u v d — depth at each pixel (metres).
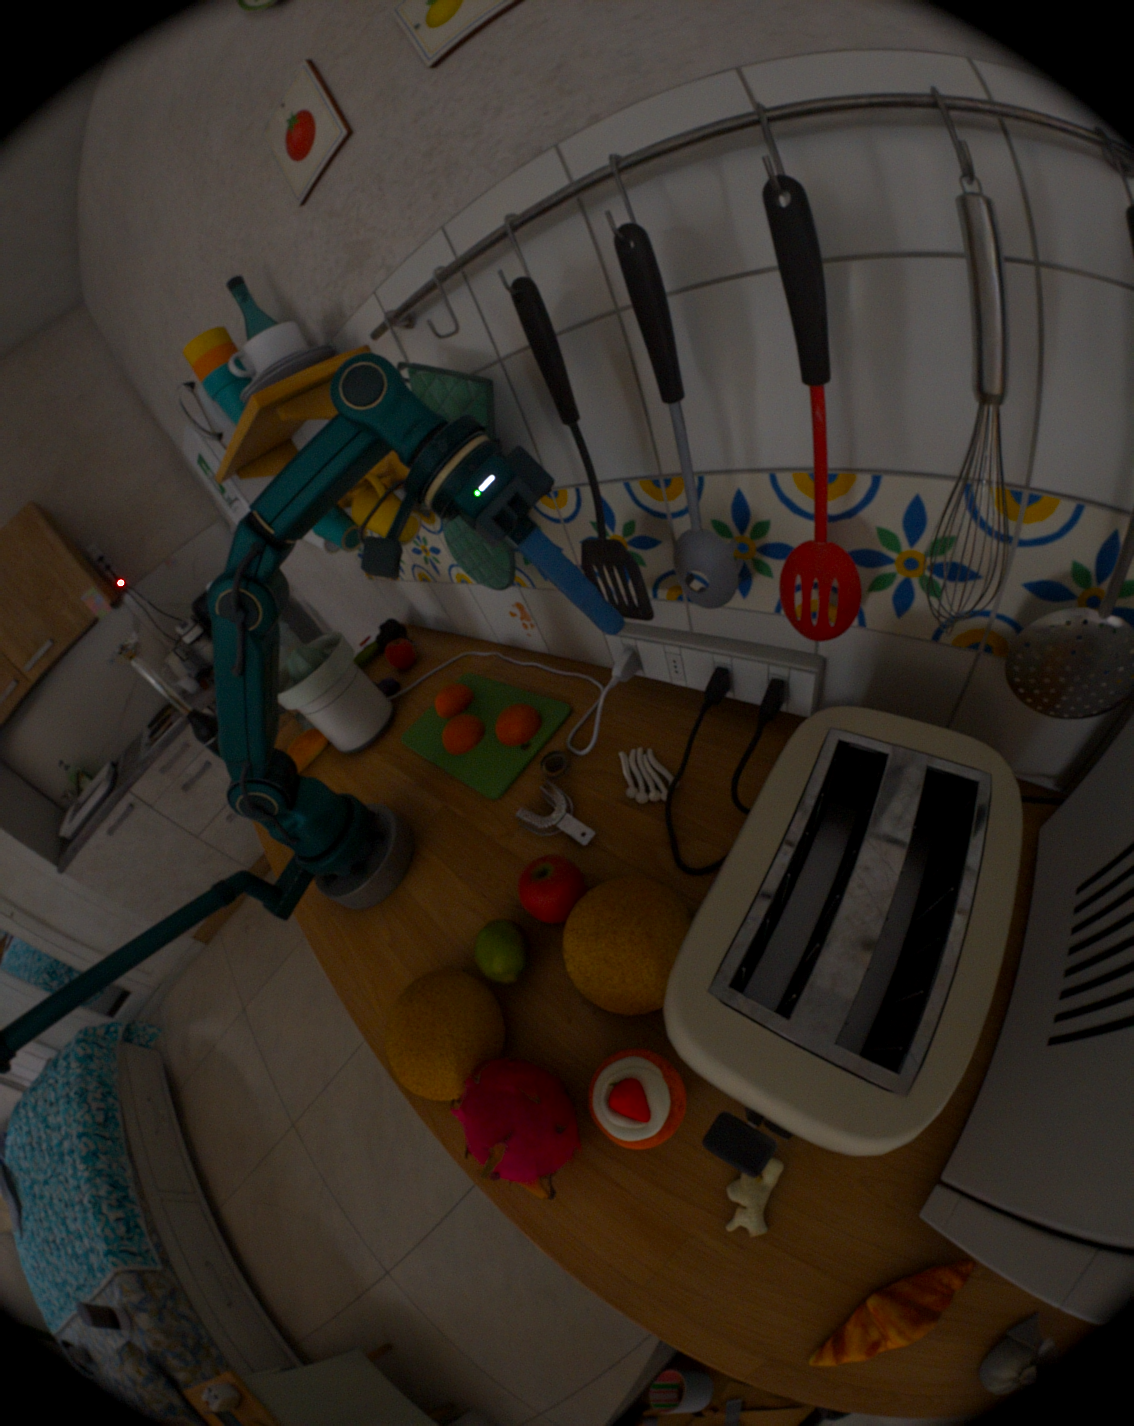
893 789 0.208
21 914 0.962
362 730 0.734
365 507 0.571
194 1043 1.293
